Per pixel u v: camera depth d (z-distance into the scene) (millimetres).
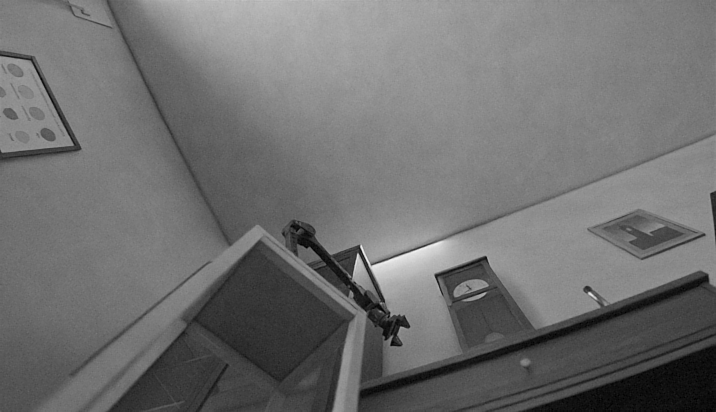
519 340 764
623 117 2310
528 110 2341
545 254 1826
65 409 271
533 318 1404
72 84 1781
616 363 619
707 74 2193
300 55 2336
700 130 2294
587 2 2135
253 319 841
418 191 2540
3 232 1203
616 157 2385
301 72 2366
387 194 2560
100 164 1794
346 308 783
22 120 1423
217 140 2528
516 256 1934
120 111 2087
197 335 830
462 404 681
